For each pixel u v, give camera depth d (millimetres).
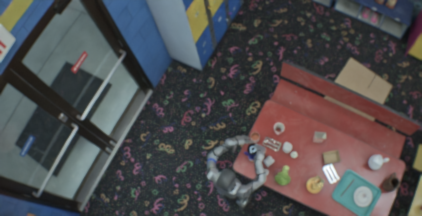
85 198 3752
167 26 3459
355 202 2680
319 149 2921
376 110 2973
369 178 2756
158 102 4108
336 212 2691
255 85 4038
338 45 4109
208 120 3944
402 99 3730
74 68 2734
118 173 3831
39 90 2411
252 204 3525
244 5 4504
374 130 3198
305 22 4292
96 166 3707
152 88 4127
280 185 2849
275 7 4435
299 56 4114
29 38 2056
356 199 2696
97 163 3702
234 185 2513
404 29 3797
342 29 4192
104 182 3808
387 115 2932
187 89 4126
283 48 4182
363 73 3915
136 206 3661
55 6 2145
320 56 4080
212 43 3917
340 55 4053
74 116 2976
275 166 2917
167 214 3590
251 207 3514
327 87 3120
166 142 3905
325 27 4231
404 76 3837
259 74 4086
